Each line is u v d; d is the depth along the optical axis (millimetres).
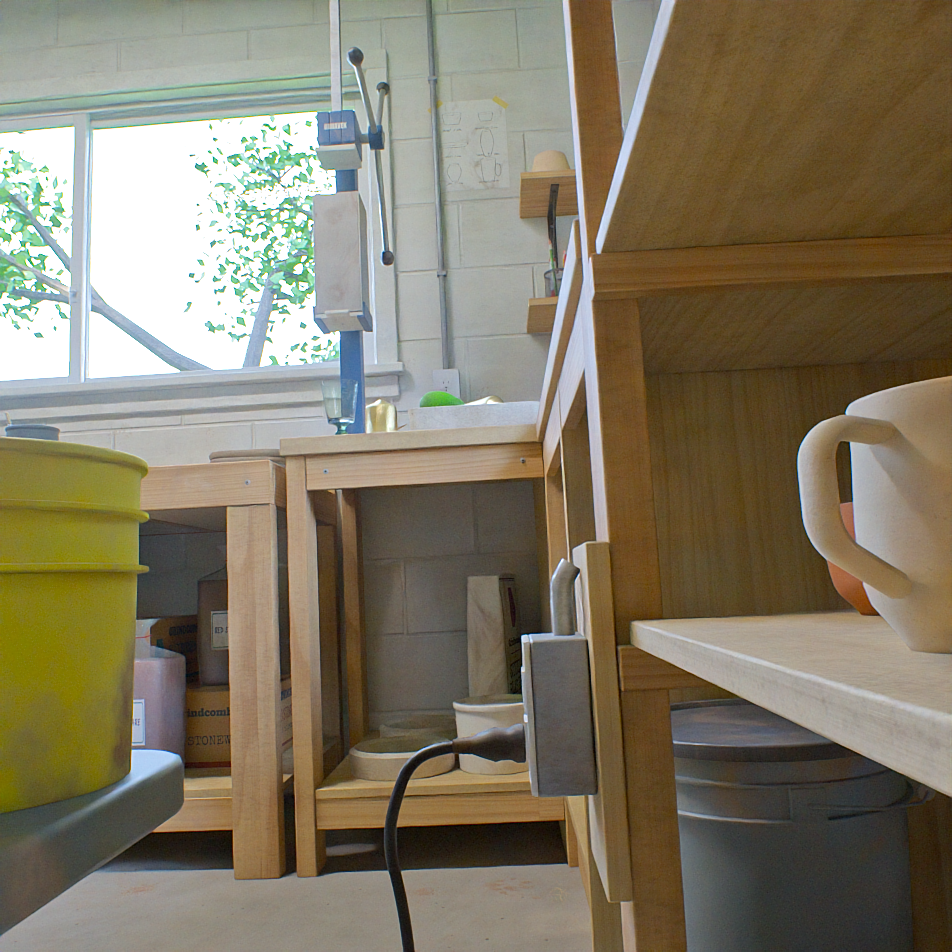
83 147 2531
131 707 503
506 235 2386
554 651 640
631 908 613
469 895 1429
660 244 636
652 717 621
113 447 2354
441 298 2347
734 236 627
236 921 1358
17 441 429
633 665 605
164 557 2308
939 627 282
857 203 578
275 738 1590
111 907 1441
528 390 2326
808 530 291
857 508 312
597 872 1062
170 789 516
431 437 1649
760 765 769
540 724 634
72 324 2459
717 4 366
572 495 1125
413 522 2292
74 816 406
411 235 2398
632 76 2433
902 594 287
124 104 2539
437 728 1914
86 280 2509
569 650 640
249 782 1581
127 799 457
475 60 2460
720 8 369
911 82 432
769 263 638
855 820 764
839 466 1115
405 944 658
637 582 634
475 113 2437
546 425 1479
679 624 542
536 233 2383
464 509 2291
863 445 306
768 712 979
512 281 2368
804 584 1097
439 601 2262
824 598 1094
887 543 292
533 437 1641
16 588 426
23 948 1275
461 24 2477
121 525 489
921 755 185
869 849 766
